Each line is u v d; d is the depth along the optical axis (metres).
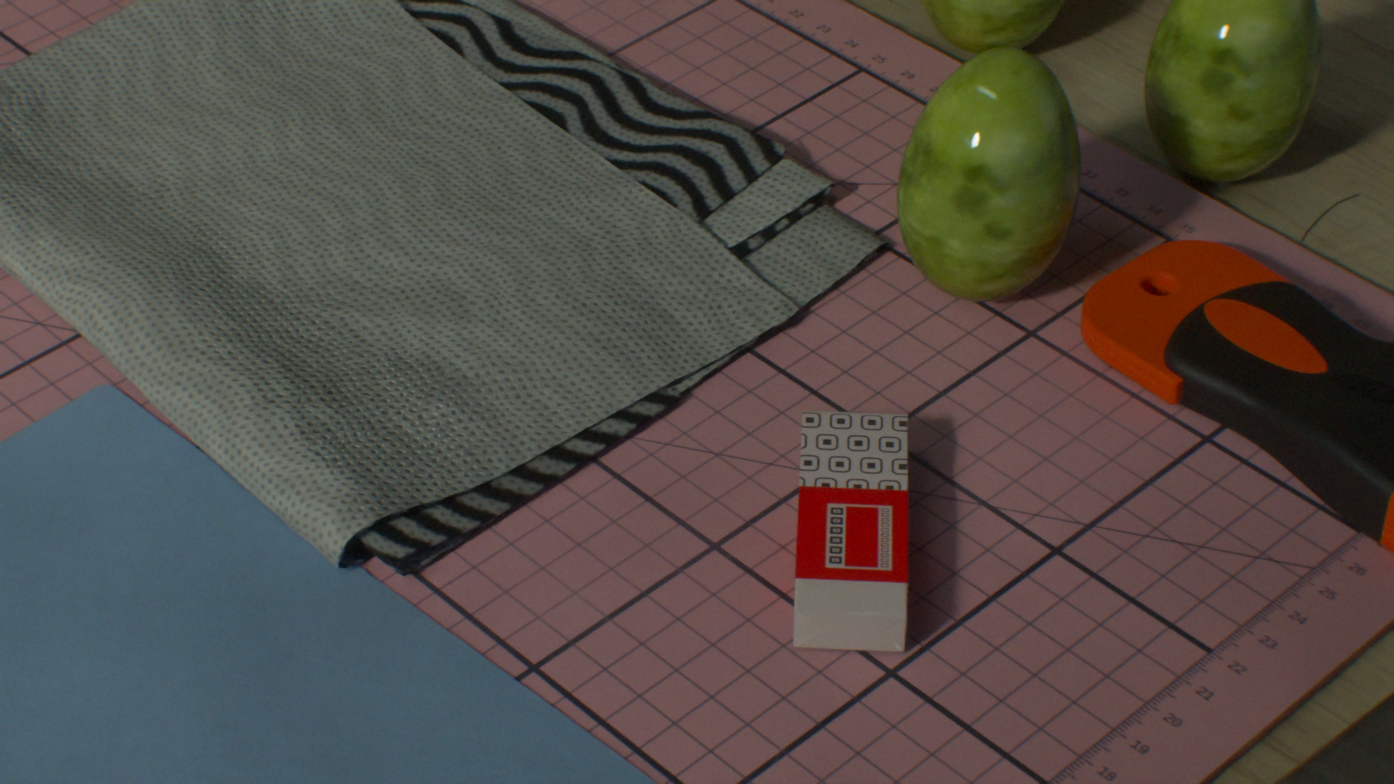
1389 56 0.710
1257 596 0.556
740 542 0.570
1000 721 0.531
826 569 0.547
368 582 0.561
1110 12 0.727
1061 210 0.605
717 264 0.633
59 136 0.666
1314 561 0.564
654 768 0.523
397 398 0.592
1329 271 0.637
